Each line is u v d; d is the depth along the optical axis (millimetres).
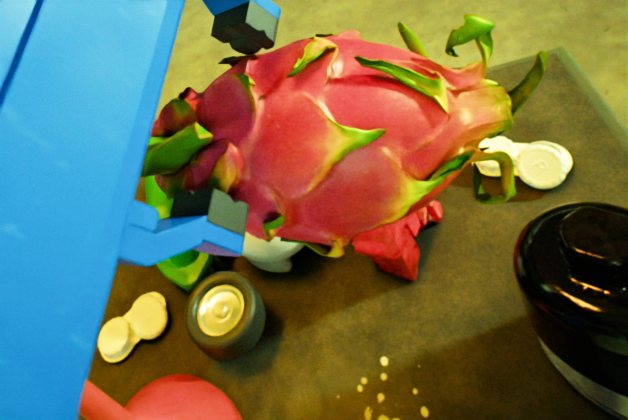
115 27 139
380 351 394
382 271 436
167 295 512
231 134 175
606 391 300
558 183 415
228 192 177
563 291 281
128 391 461
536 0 1666
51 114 123
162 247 142
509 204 429
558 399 335
